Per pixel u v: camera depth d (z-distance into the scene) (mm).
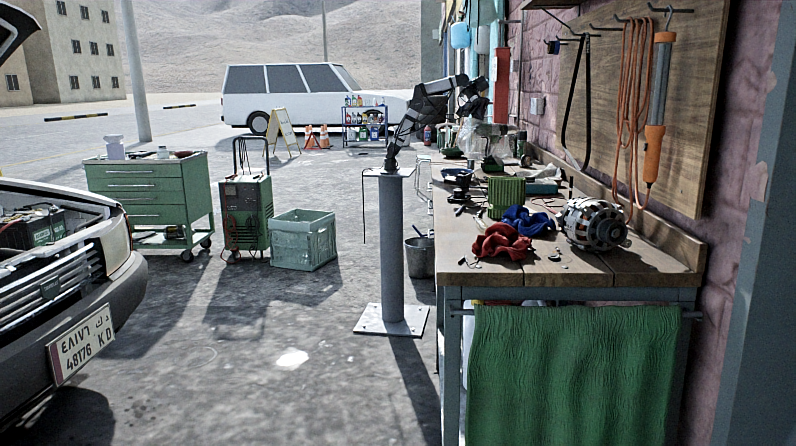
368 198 5978
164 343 2682
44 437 1983
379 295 3254
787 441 1081
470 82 2504
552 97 2603
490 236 1289
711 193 1162
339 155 9601
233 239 3866
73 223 2457
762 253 981
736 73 1056
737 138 1061
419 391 2235
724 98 1098
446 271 1187
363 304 3128
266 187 3883
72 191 2479
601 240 1264
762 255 982
